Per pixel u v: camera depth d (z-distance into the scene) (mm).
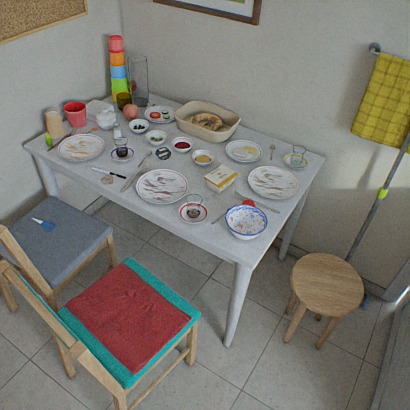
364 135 1454
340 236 1938
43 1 1459
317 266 1604
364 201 1733
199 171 1570
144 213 1411
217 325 1862
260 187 1505
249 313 1919
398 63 1234
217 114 1855
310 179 1567
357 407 1581
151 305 1391
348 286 1532
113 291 1427
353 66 1403
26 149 1662
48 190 1846
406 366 1406
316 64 1481
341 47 1386
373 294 2029
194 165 1599
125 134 1750
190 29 1707
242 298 1457
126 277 1476
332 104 1544
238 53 1647
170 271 2092
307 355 1760
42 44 1562
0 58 1421
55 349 1721
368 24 1283
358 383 1662
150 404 1565
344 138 1605
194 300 1962
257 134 1801
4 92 1504
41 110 1714
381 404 1476
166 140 1728
